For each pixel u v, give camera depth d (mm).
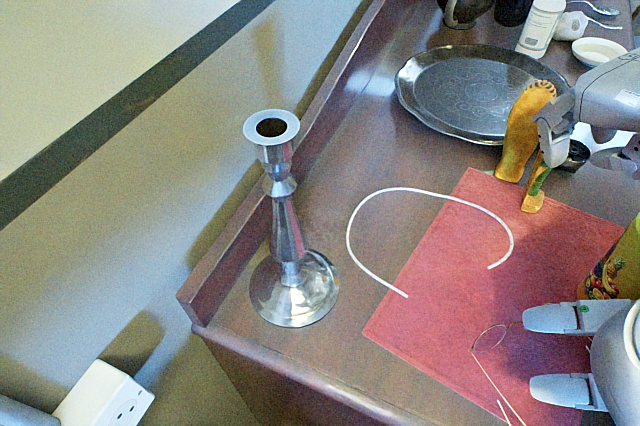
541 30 736
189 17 332
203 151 408
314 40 572
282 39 486
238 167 485
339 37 659
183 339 493
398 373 404
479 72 725
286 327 434
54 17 232
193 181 408
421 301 452
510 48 810
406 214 537
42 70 235
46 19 229
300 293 437
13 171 238
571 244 497
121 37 278
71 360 329
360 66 665
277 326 440
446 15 786
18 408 278
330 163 605
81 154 276
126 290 366
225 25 377
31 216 257
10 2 209
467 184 567
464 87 696
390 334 428
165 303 431
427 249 497
